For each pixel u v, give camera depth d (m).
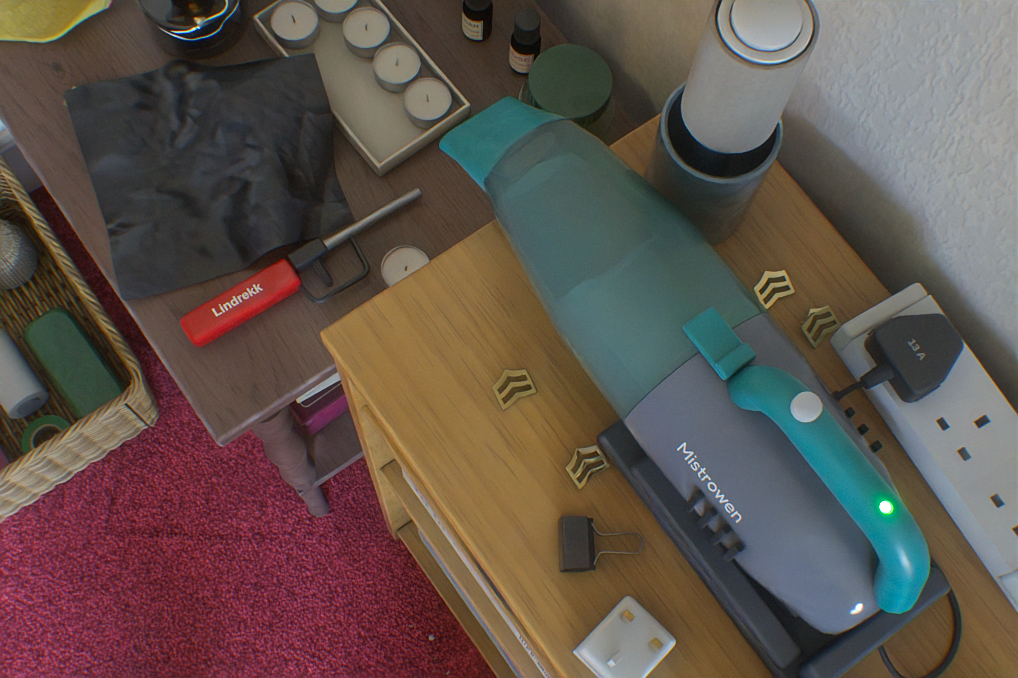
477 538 0.803
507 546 0.803
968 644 0.795
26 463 1.394
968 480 0.794
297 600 1.524
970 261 0.820
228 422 0.973
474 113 1.061
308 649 1.507
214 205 1.022
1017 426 0.806
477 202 1.037
